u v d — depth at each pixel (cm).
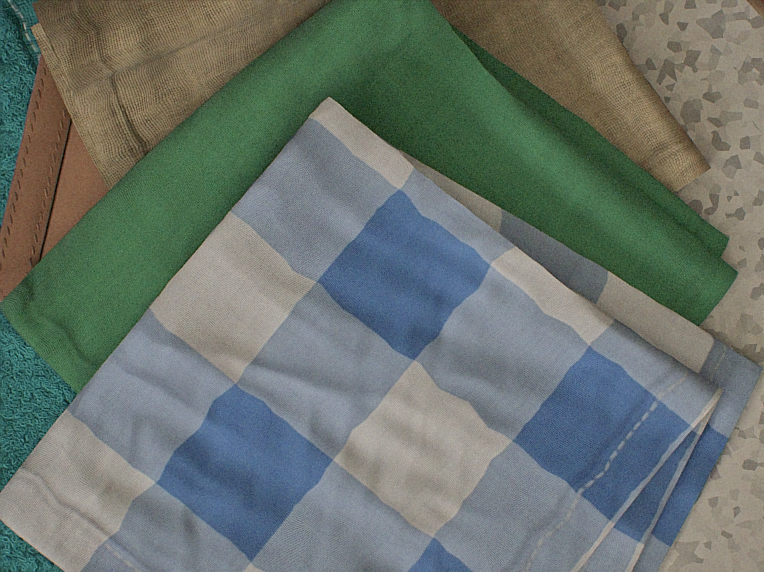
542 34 50.7
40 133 49.5
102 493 47.4
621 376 48.3
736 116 50.7
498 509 47.9
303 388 48.0
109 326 48.0
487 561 47.7
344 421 48.0
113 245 47.6
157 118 49.3
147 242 47.7
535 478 48.1
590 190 49.2
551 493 48.0
